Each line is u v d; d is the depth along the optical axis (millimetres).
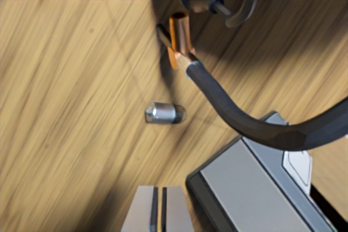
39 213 341
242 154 352
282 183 317
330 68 369
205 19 304
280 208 304
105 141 328
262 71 345
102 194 354
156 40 299
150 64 307
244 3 155
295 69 356
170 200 163
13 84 280
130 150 340
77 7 269
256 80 348
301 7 326
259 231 302
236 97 350
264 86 354
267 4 315
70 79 292
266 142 172
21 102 288
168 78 318
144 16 287
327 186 392
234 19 167
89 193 348
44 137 308
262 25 323
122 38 290
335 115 132
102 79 300
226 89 342
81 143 321
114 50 292
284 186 315
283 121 355
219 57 324
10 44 266
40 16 264
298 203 301
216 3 202
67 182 335
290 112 379
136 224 143
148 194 168
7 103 285
